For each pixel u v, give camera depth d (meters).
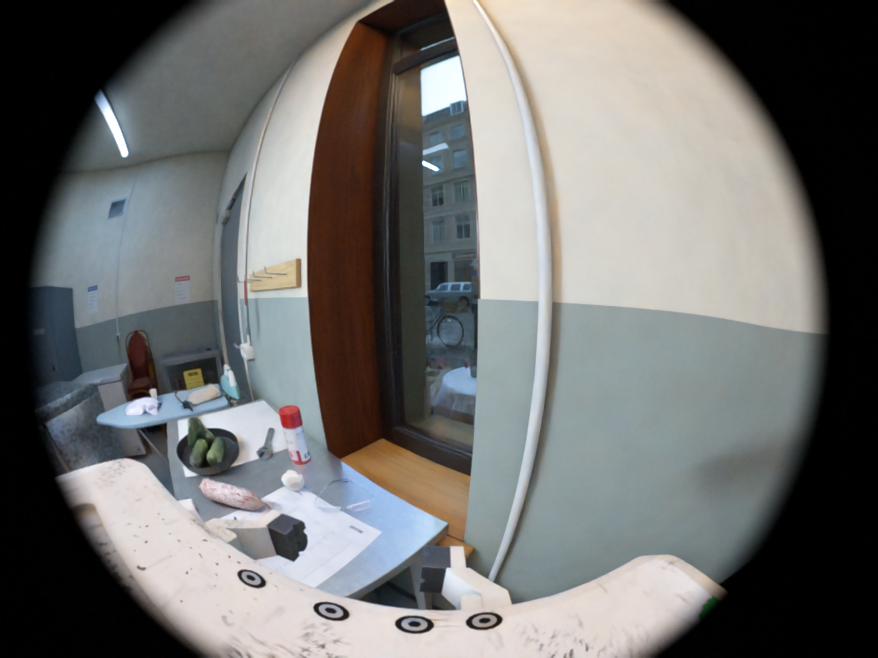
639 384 0.248
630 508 0.237
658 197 0.197
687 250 0.185
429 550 0.071
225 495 0.385
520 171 0.310
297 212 0.700
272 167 0.860
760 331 0.082
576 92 0.217
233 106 1.184
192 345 2.093
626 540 0.223
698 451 0.166
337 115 0.650
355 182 0.762
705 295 0.173
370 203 0.822
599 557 0.252
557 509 0.322
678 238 0.191
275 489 0.524
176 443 0.544
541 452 0.340
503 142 0.314
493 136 0.321
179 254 1.843
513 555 0.377
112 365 0.960
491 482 0.398
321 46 0.665
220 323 1.977
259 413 0.938
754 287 0.088
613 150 0.220
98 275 0.666
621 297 0.257
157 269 1.607
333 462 0.692
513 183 0.320
